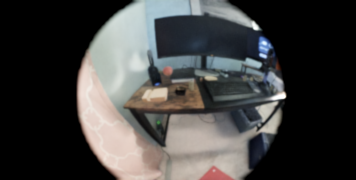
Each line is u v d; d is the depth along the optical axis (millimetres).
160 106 283
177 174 443
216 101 270
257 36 247
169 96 337
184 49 480
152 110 284
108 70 241
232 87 326
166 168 499
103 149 109
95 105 119
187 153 654
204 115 1113
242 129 678
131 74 451
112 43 215
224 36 377
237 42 372
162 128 890
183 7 370
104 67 210
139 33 438
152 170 369
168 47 470
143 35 509
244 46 367
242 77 498
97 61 158
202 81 452
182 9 389
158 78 445
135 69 495
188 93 346
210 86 340
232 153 528
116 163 132
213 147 666
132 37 369
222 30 351
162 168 499
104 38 148
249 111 856
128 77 420
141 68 583
